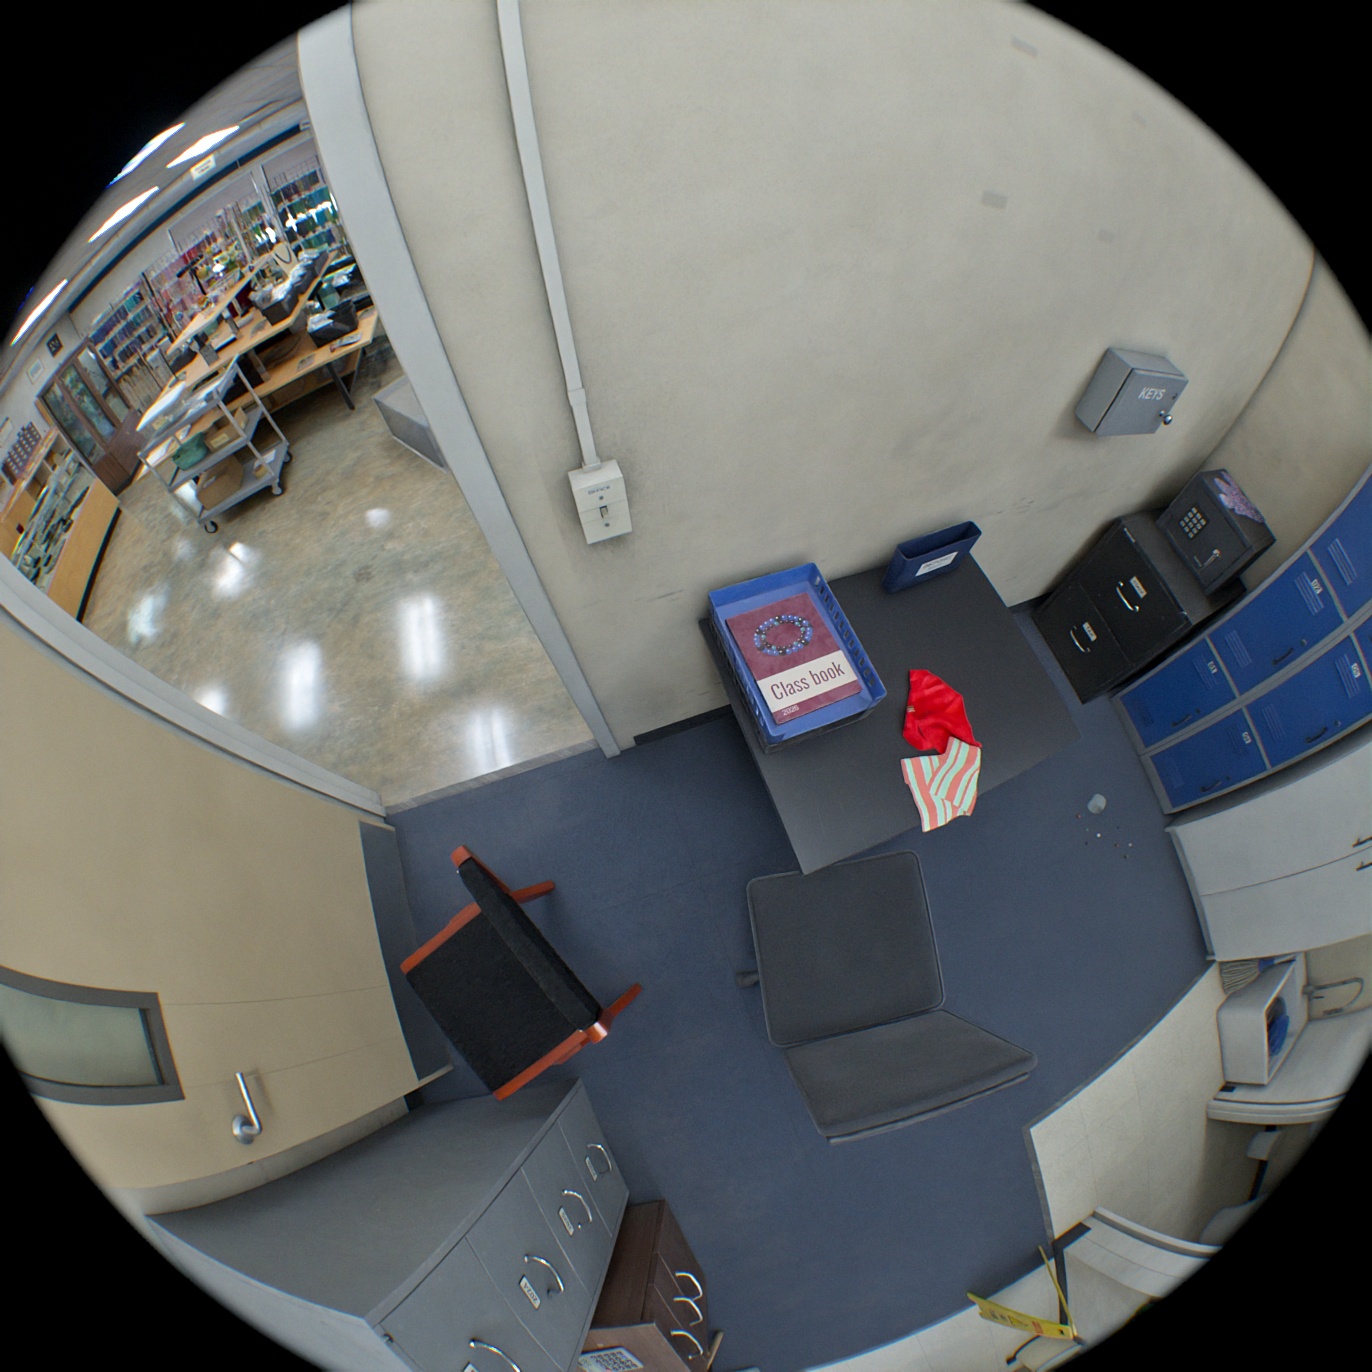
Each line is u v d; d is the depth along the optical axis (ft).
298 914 3.349
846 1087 2.482
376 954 4.221
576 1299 1.884
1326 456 2.263
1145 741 5.589
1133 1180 3.163
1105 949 4.794
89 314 10.922
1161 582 4.312
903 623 3.914
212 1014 1.980
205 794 2.744
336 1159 2.509
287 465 8.812
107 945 1.390
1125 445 3.531
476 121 0.830
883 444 2.841
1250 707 3.742
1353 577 1.950
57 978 0.890
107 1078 1.038
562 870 5.513
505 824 5.729
